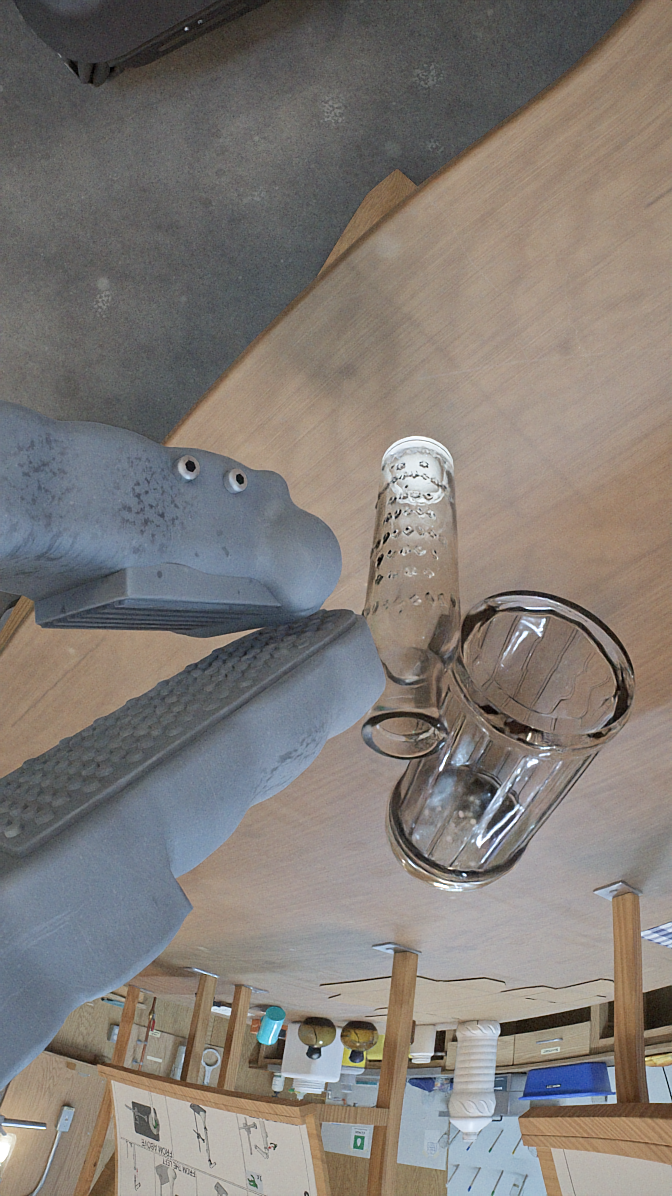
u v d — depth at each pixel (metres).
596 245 0.163
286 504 0.115
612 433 0.207
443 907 0.521
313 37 0.696
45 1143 2.037
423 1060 0.989
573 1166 0.272
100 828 0.072
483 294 0.181
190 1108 0.526
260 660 0.115
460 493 0.233
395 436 0.220
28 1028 0.056
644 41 0.118
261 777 0.100
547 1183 0.279
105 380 1.165
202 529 0.099
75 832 0.069
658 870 0.451
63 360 1.138
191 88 0.762
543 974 0.705
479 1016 0.944
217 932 0.658
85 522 0.082
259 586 0.109
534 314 0.183
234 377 0.210
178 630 0.128
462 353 0.196
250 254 0.976
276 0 0.663
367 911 0.543
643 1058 0.367
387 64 0.718
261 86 0.758
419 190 0.162
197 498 0.099
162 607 0.096
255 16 0.679
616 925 0.465
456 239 0.169
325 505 0.243
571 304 0.178
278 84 0.755
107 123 0.803
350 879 0.489
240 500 0.107
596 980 0.739
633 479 0.218
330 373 0.206
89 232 0.951
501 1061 1.993
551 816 0.390
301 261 0.979
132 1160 0.573
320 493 0.240
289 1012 1.048
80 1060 2.345
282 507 0.114
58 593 0.100
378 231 0.171
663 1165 0.244
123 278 1.016
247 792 0.096
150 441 0.094
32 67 0.736
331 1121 0.436
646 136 0.134
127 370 1.148
